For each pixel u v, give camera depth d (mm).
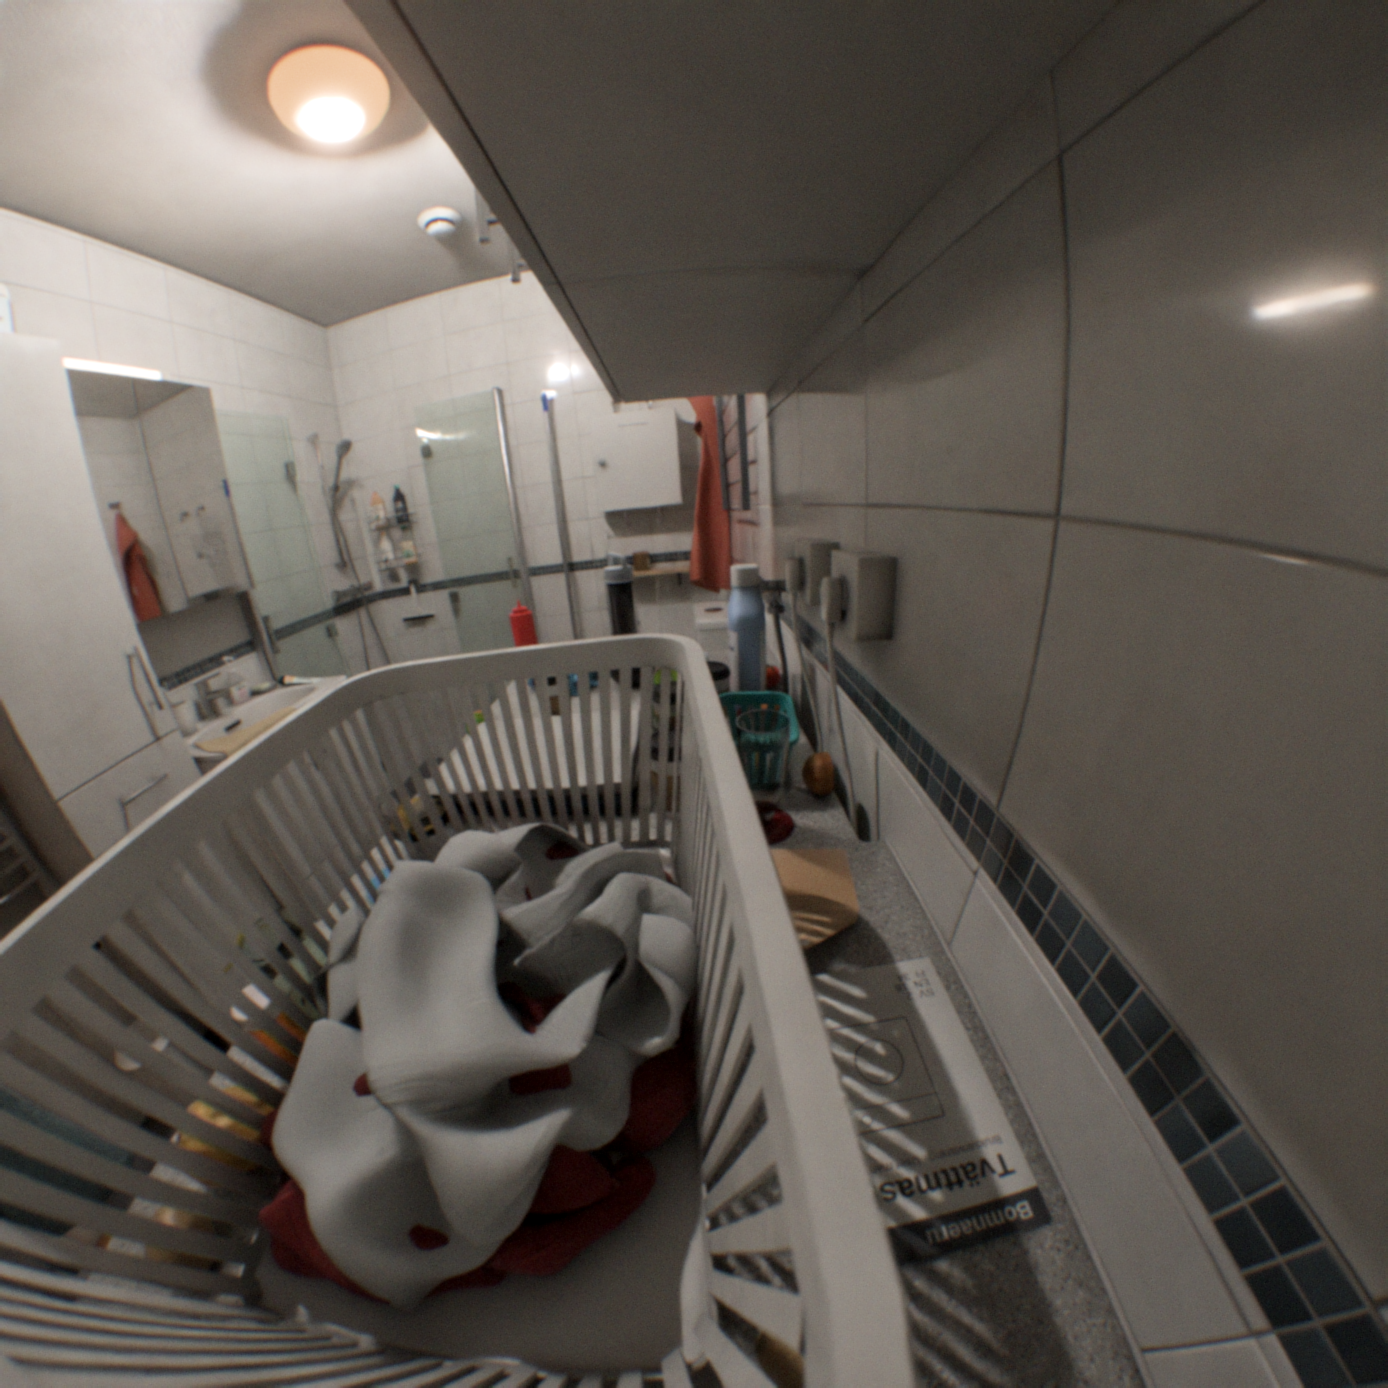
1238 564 116
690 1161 237
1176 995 142
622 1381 118
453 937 280
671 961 269
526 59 118
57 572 588
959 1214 183
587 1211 196
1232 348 94
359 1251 139
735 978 161
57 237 492
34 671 551
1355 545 73
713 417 1662
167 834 209
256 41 343
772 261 346
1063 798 229
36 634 553
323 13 345
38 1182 79
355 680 423
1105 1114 168
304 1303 141
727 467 1746
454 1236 167
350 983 269
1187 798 147
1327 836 88
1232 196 70
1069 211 137
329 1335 125
